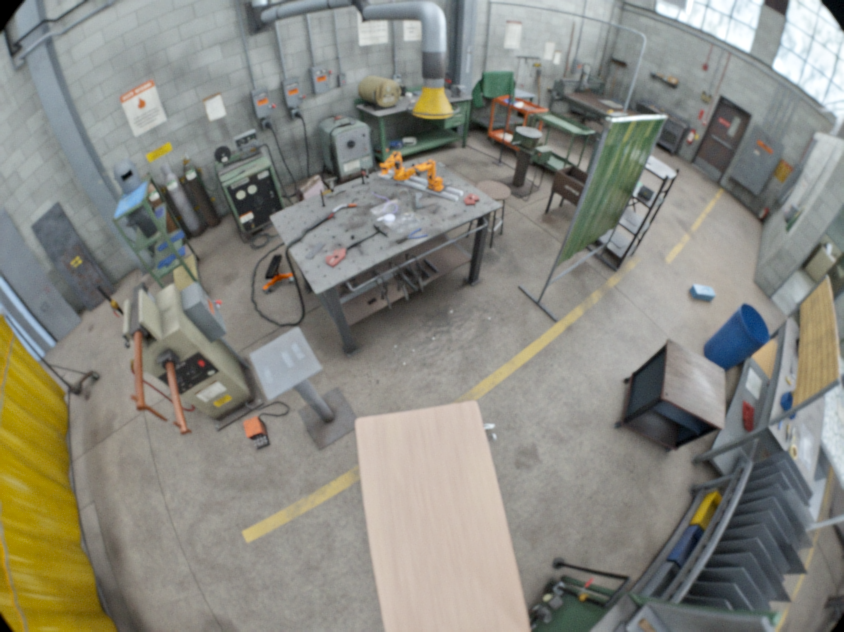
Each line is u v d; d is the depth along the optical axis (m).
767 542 0.708
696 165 5.466
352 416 2.200
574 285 2.937
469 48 3.566
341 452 2.057
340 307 2.036
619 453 1.993
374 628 1.361
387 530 1.172
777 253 2.581
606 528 1.683
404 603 0.981
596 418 2.167
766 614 0.222
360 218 2.143
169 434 2.028
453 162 4.314
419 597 0.998
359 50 3.099
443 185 2.329
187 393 1.706
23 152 1.125
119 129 1.974
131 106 1.905
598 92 5.137
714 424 1.464
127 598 1.121
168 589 1.291
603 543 1.622
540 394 2.301
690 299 2.872
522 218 3.534
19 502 0.661
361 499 1.875
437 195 2.306
